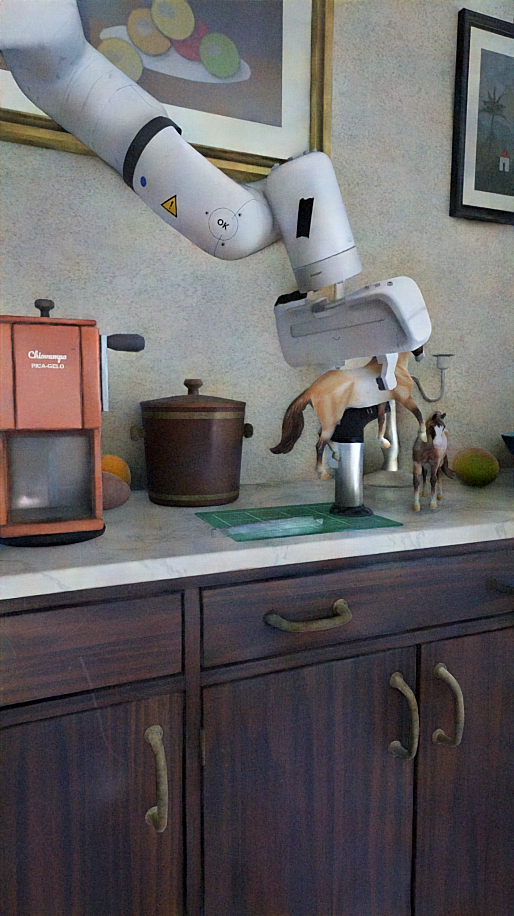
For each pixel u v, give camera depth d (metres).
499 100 1.331
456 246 1.334
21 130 0.945
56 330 0.663
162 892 0.678
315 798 0.748
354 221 1.227
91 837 0.639
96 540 0.703
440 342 1.342
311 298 1.205
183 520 0.817
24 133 0.947
